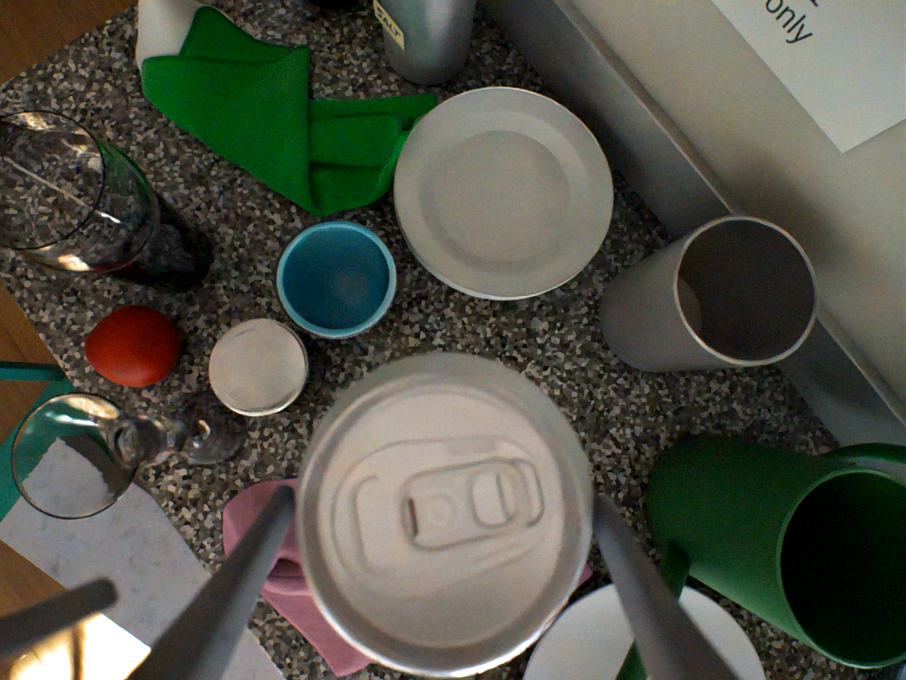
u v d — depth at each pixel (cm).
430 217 40.7
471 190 41.7
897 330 32.2
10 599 117.5
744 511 29.9
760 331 35.1
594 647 38.9
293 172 40.6
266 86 43.1
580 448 10.4
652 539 41.1
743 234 33.3
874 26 22.6
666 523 37.8
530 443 9.2
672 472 38.8
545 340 42.6
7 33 134.8
